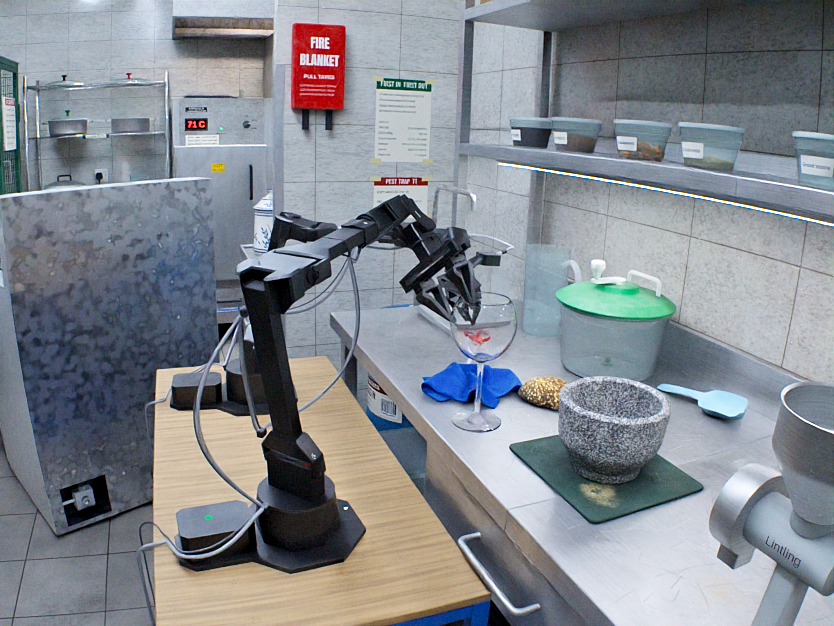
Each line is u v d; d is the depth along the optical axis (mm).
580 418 861
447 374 1226
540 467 935
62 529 1972
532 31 1819
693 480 890
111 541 2006
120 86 3919
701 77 1228
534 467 935
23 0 3524
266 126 3742
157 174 4196
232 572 868
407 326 1610
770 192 781
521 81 1908
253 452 1221
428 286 1098
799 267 1047
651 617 619
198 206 2169
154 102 4056
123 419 2101
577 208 1700
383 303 2385
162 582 828
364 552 936
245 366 887
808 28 955
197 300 2247
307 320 2293
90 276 1914
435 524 1015
